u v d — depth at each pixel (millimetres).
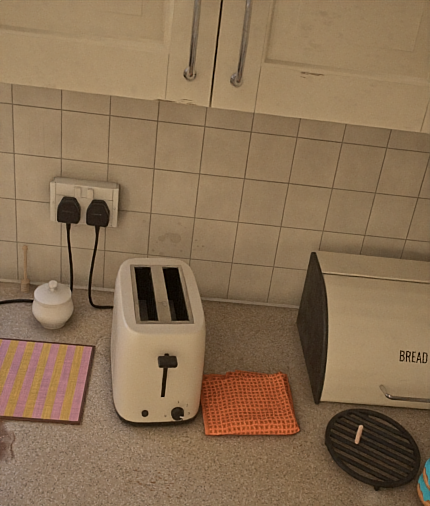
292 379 1357
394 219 1475
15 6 936
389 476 1171
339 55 989
